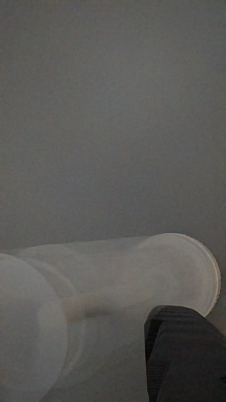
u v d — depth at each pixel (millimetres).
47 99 158
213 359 98
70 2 157
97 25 155
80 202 155
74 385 155
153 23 152
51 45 158
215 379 94
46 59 158
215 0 148
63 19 157
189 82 150
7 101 160
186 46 150
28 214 158
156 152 151
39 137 158
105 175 154
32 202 158
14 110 160
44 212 157
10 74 160
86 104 155
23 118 159
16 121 159
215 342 102
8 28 160
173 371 96
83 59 156
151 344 110
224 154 148
